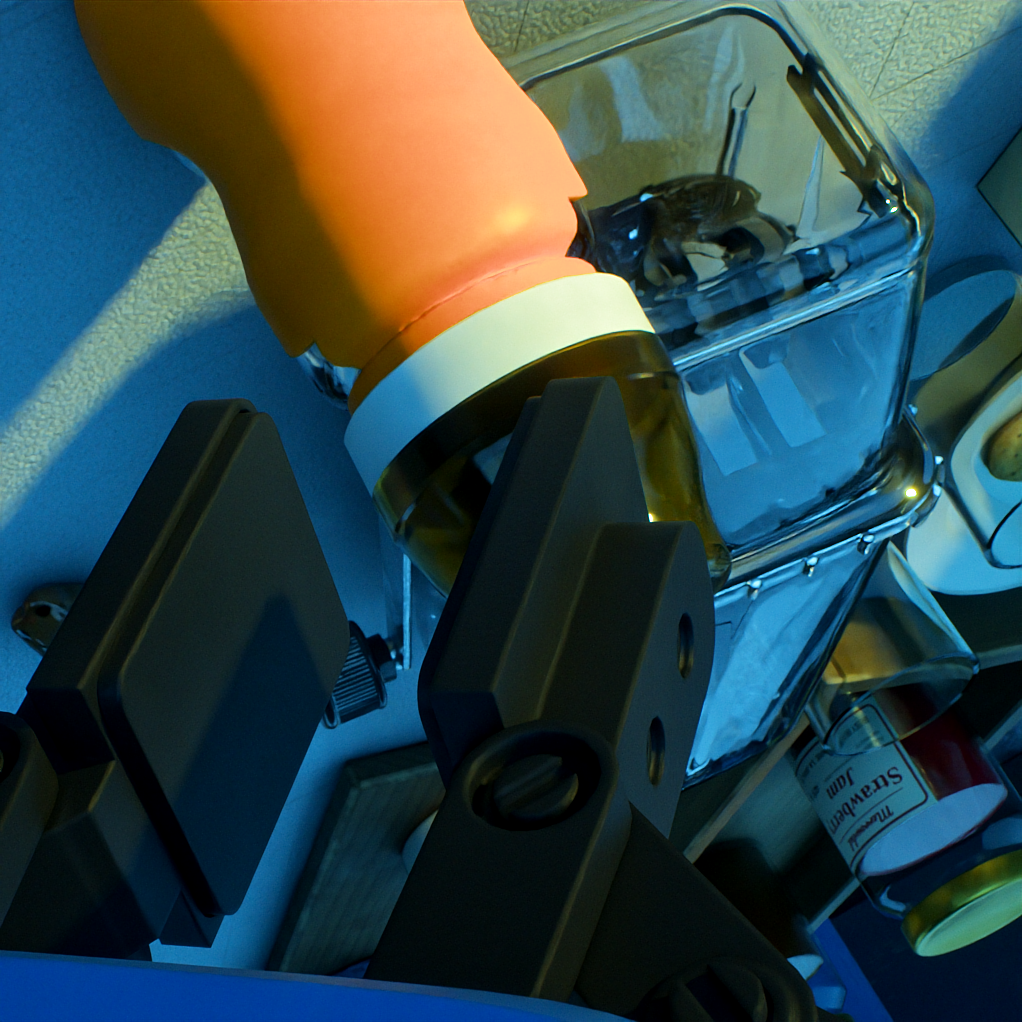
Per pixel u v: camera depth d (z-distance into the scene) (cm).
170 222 46.5
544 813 13.6
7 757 16.0
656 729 15.7
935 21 51.5
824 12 49.5
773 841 98.2
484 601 14.9
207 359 51.2
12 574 55.6
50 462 52.1
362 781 73.0
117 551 16.8
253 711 17.9
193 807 16.9
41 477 52.5
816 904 101.8
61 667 15.9
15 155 42.9
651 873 13.6
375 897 82.0
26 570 55.7
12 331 47.4
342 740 72.1
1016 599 83.1
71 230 45.4
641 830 13.9
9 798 15.3
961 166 57.4
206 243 47.5
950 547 75.3
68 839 15.9
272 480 18.2
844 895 100.7
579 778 14.0
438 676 14.4
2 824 15.1
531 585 14.9
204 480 17.3
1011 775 345.5
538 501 15.5
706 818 84.4
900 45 51.7
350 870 78.6
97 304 47.8
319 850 77.5
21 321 47.3
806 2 48.9
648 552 16.0
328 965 86.3
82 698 15.7
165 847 16.9
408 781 73.9
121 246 46.5
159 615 16.3
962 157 57.0
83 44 41.1
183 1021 11.2
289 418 54.7
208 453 17.4
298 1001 11.0
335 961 86.2
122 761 16.2
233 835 17.6
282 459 18.3
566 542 15.6
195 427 17.8
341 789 74.0
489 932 12.9
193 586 16.8
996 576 79.0
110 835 16.1
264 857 77.8
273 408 54.0
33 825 15.6
